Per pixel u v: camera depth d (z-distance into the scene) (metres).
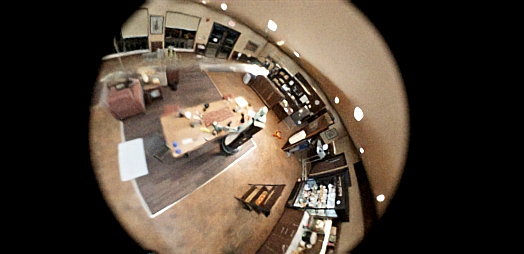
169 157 1.630
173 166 1.594
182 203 1.304
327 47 0.348
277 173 3.036
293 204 2.221
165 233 0.753
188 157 1.881
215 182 1.936
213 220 1.408
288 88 5.328
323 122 2.747
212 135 1.592
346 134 3.861
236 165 2.455
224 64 0.756
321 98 4.403
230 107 2.162
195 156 1.997
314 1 0.116
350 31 0.117
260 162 2.916
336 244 0.613
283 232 1.508
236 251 1.114
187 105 2.502
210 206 1.567
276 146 3.707
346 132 3.838
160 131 1.740
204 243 0.994
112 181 0.585
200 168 1.923
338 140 4.210
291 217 1.864
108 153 0.713
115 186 0.592
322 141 5.116
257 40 4.589
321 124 2.748
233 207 1.794
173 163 1.625
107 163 0.631
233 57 5.041
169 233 0.796
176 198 1.293
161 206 1.029
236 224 1.564
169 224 0.911
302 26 0.356
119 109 0.919
